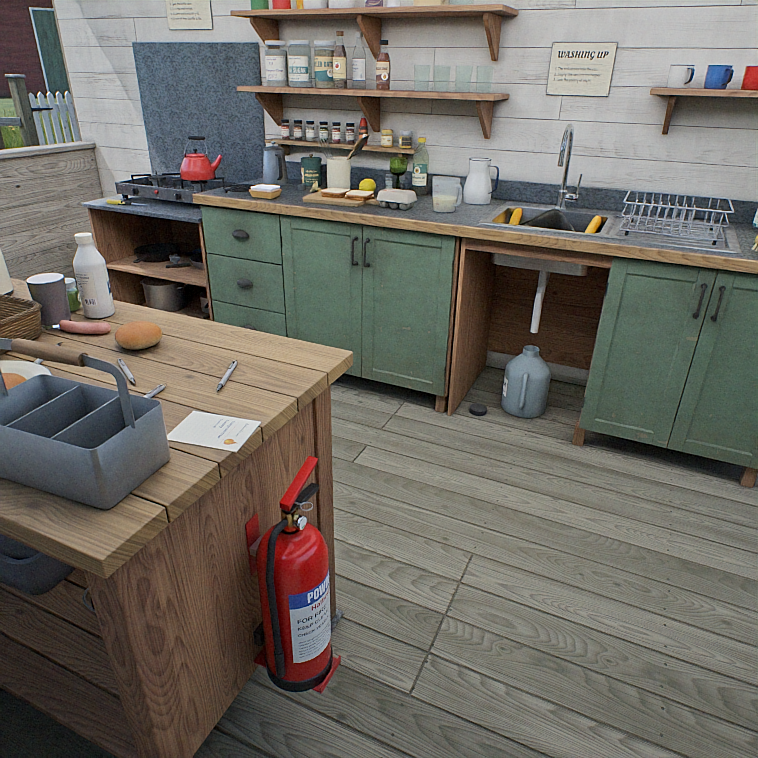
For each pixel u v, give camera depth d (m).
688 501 2.260
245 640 1.303
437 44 2.699
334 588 1.702
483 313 2.956
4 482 0.930
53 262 3.724
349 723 1.472
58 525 0.846
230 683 1.281
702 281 2.080
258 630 1.326
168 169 3.625
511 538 2.066
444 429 2.686
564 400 2.941
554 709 1.513
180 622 1.066
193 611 1.097
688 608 1.807
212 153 3.442
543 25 2.494
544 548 2.025
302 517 1.144
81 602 1.517
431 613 1.774
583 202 2.699
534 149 2.709
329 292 2.770
